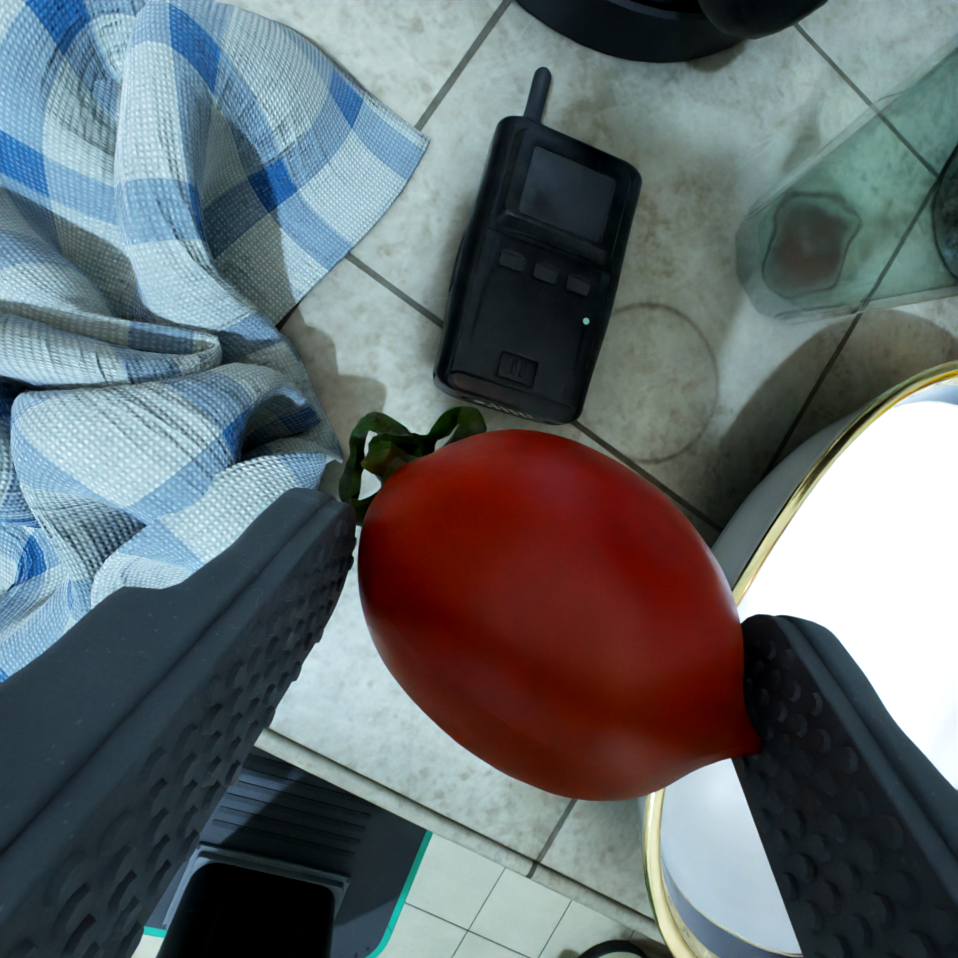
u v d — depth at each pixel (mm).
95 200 149
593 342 188
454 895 1147
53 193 149
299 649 75
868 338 246
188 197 138
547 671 65
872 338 247
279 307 186
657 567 69
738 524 195
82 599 137
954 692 239
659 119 218
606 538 69
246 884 759
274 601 62
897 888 50
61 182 145
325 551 77
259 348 173
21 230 142
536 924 1195
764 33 144
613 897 229
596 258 185
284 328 189
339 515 80
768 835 71
